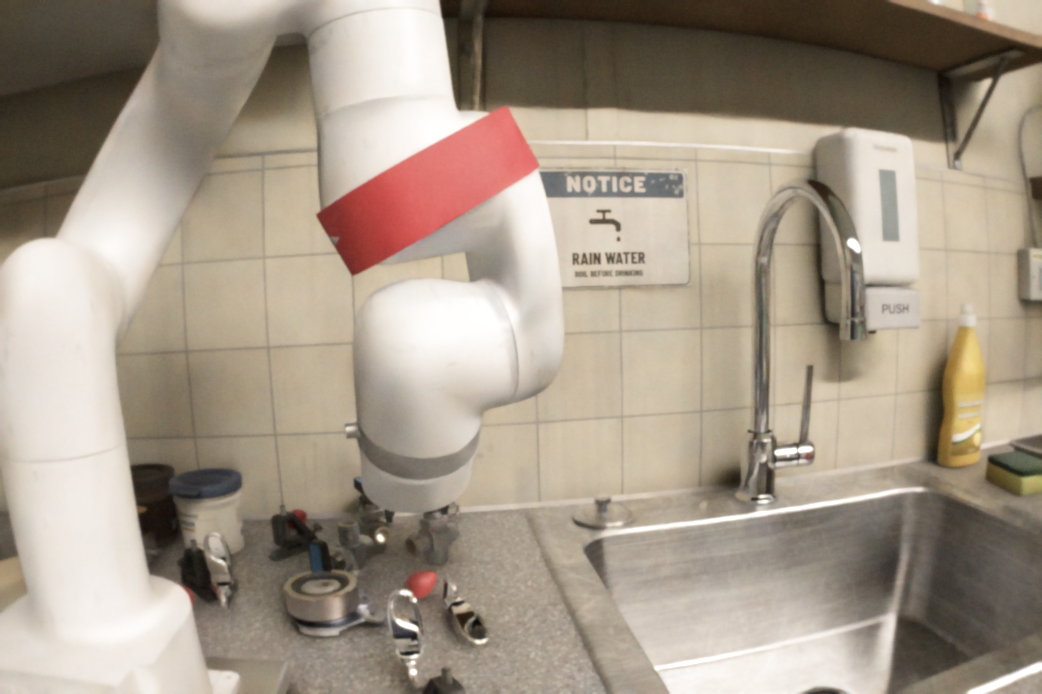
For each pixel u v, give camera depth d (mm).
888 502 769
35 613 291
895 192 751
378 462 414
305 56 741
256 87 736
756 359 771
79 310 290
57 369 281
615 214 799
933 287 875
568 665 460
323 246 759
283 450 775
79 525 290
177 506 649
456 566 646
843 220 582
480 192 367
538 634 508
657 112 805
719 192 817
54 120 697
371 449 412
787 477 866
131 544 321
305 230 755
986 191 878
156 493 663
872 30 730
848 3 655
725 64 811
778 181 826
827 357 859
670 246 812
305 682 431
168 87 392
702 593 737
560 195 788
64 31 543
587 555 693
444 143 357
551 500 824
